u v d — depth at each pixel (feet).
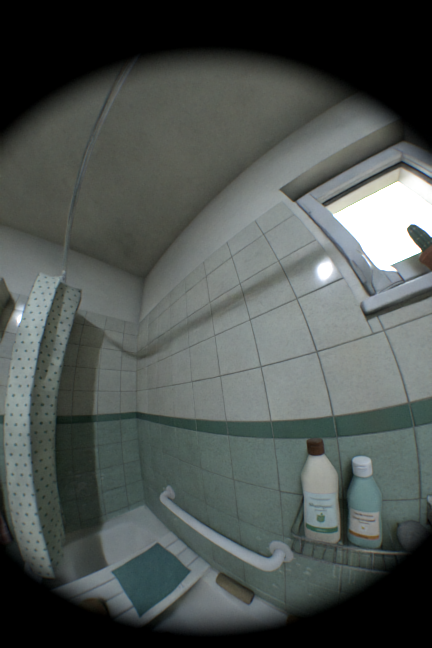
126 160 1.606
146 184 2.086
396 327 0.622
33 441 1.044
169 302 2.795
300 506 0.689
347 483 0.617
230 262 1.815
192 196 2.464
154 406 2.536
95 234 2.787
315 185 1.321
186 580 0.780
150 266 4.148
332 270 0.963
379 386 0.653
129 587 0.603
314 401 0.932
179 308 2.482
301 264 1.160
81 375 2.525
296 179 1.290
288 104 0.910
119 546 1.416
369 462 0.480
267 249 1.441
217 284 1.913
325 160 1.002
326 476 0.580
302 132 1.181
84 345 2.745
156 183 2.107
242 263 1.666
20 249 1.956
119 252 3.452
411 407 0.490
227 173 2.070
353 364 0.794
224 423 1.450
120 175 1.813
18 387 1.120
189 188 2.299
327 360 0.925
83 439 2.137
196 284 2.260
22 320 1.338
